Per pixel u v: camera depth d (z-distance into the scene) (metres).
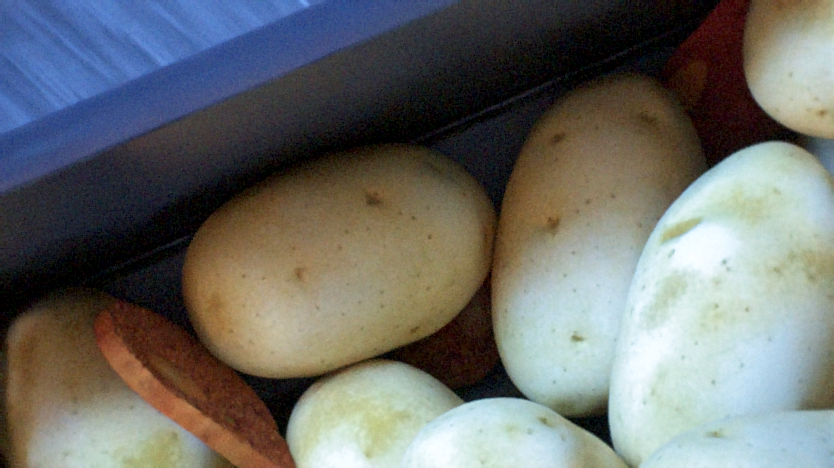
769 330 0.485
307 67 0.447
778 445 0.447
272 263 0.517
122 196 0.501
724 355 0.485
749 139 0.568
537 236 0.538
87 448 0.513
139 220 0.541
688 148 0.546
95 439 0.513
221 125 0.468
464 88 0.550
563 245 0.533
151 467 0.512
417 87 0.521
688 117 0.557
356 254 0.523
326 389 0.532
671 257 0.496
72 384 0.522
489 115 0.592
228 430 0.514
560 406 0.544
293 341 0.520
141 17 0.645
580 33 0.542
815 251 0.490
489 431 0.471
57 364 0.528
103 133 0.445
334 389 0.531
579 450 0.477
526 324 0.537
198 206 0.557
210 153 0.494
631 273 0.531
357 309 0.524
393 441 0.520
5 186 0.445
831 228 0.493
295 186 0.530
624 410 0.501
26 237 0.501
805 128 0.503
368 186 0.534
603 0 0.511
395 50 0.467
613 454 0.491
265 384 0.591
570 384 0.536
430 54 0.488
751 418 0.459
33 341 0.537
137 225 0.547
